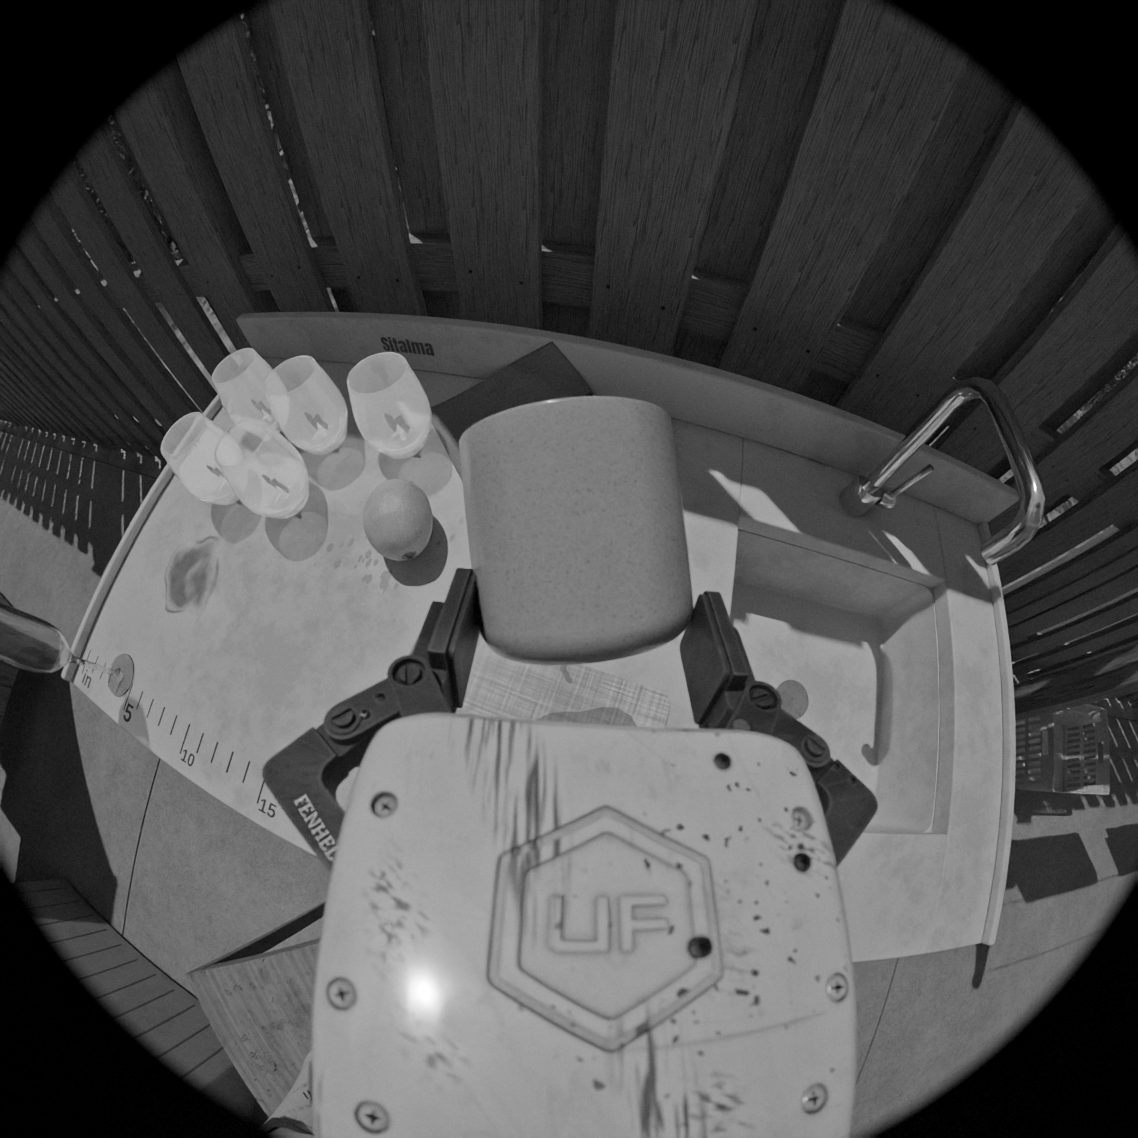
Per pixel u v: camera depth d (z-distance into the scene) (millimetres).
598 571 121
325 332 536
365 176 429
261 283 638
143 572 427
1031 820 1052
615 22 229
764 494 514
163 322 742
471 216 481
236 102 293
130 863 872
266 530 463
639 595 124
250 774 344
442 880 58
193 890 890
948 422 561
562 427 119
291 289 631
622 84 293
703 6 195
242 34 206
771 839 68
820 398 672
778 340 548
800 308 490
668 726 394
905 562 485
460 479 502
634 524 124
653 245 475
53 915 548
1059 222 216
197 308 690
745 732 88
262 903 921
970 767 369
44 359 920
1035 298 340
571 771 77
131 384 1008
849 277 422
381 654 410
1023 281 303
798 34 212
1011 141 180
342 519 473
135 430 1340
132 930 754
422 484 497
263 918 898
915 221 351
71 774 955
